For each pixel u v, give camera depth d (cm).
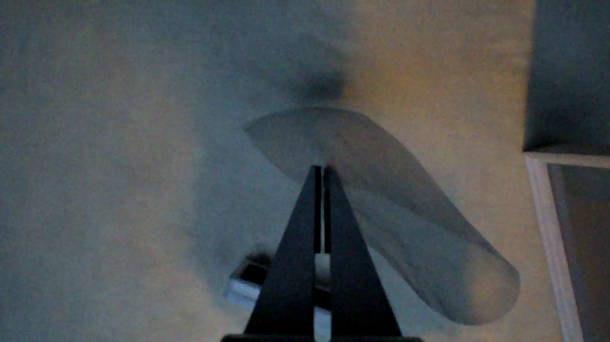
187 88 56.5
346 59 54.3
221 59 55.8
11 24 58.0
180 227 58.1
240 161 56.6
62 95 58.2
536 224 53.8
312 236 13.4
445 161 54.2
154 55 56.5
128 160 58.0
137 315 59.8
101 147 58.2
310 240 13.3
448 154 54.1
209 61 55.9
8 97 58.9
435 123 53.9
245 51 55.4
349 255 12.8
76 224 59.5
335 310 11.4
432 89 53.6
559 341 54.7
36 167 59.4
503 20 52.2
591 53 51.6
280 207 56.6
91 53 57.3
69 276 60.2
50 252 60.2
